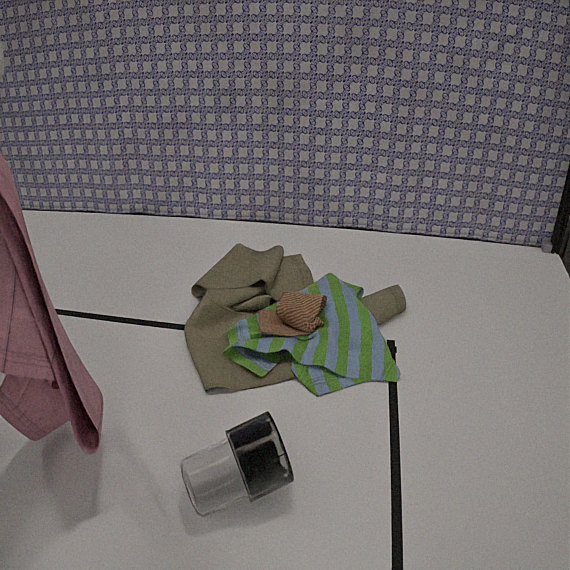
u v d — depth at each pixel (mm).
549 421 655
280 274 883
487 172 942
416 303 857
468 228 1012
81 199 1091
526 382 714
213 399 693
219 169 1009
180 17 858
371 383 718
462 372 733
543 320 822
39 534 521
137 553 516
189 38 877
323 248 985
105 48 900
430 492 581
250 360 737
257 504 571
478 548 520
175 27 869
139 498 570
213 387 693
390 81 877
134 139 1002
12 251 408
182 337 789
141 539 529
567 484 575
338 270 929
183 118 964
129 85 940
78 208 1104
